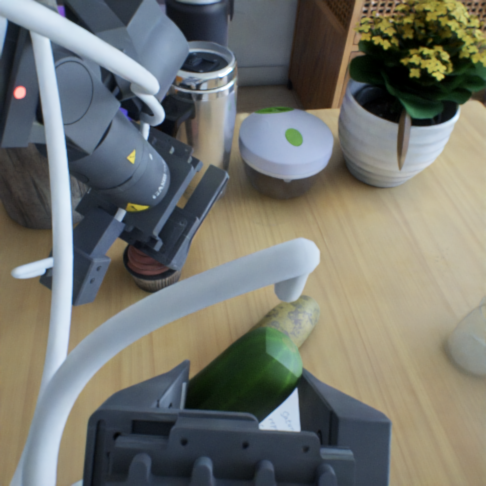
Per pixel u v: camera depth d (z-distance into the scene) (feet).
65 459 1.162
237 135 2.195
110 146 0.896
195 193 1.262
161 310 0.263
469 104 2.560
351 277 1.639
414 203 1.943
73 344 1.382
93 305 1.482
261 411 0.690
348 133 1.831
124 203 1.115
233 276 0.249
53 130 0.536
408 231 1.822
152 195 1.139
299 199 1.908
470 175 2.106
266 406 0.684
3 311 1.443
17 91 0.615
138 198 1.108
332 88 5.423
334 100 5.410
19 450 1.168
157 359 1.368
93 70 0.752
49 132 0.534
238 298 1.541
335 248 1.731
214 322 1.470
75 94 0.711
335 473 0.453
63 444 1.186
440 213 1.910
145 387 0.580
